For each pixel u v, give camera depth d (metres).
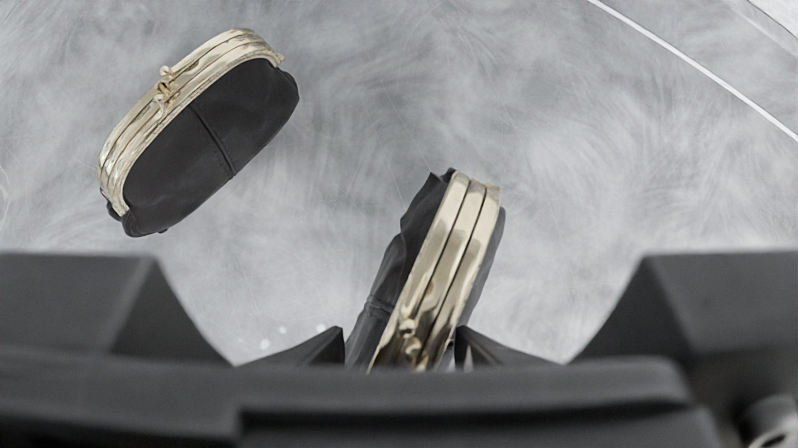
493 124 0.295
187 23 0.292
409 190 0.284
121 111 0.279
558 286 0.281
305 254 0.273
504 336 0.274
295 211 0.277
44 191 0.266
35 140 0.271
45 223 0.263
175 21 0.292
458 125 0.293
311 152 0.283
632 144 0.301
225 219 0.273
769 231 0.300
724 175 0.304
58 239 0.262
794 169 0.311
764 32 0.260
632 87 0.309
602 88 0.306
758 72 0.289
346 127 0.288
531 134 0.296
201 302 0.264
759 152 0.310
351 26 0.300
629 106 0.306
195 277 0.266
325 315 0.268
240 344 0.262
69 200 0.267
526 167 0.292
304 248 0.274
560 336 0.276
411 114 0.292
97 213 0.267
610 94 0.306
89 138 0.274
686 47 0.309
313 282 0.271
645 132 0.304
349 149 0.286
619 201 0.294
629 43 0.315
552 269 0.283
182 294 0.264
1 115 0.272
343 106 0.290
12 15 0.284
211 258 0.268
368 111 0.291
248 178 0.278
